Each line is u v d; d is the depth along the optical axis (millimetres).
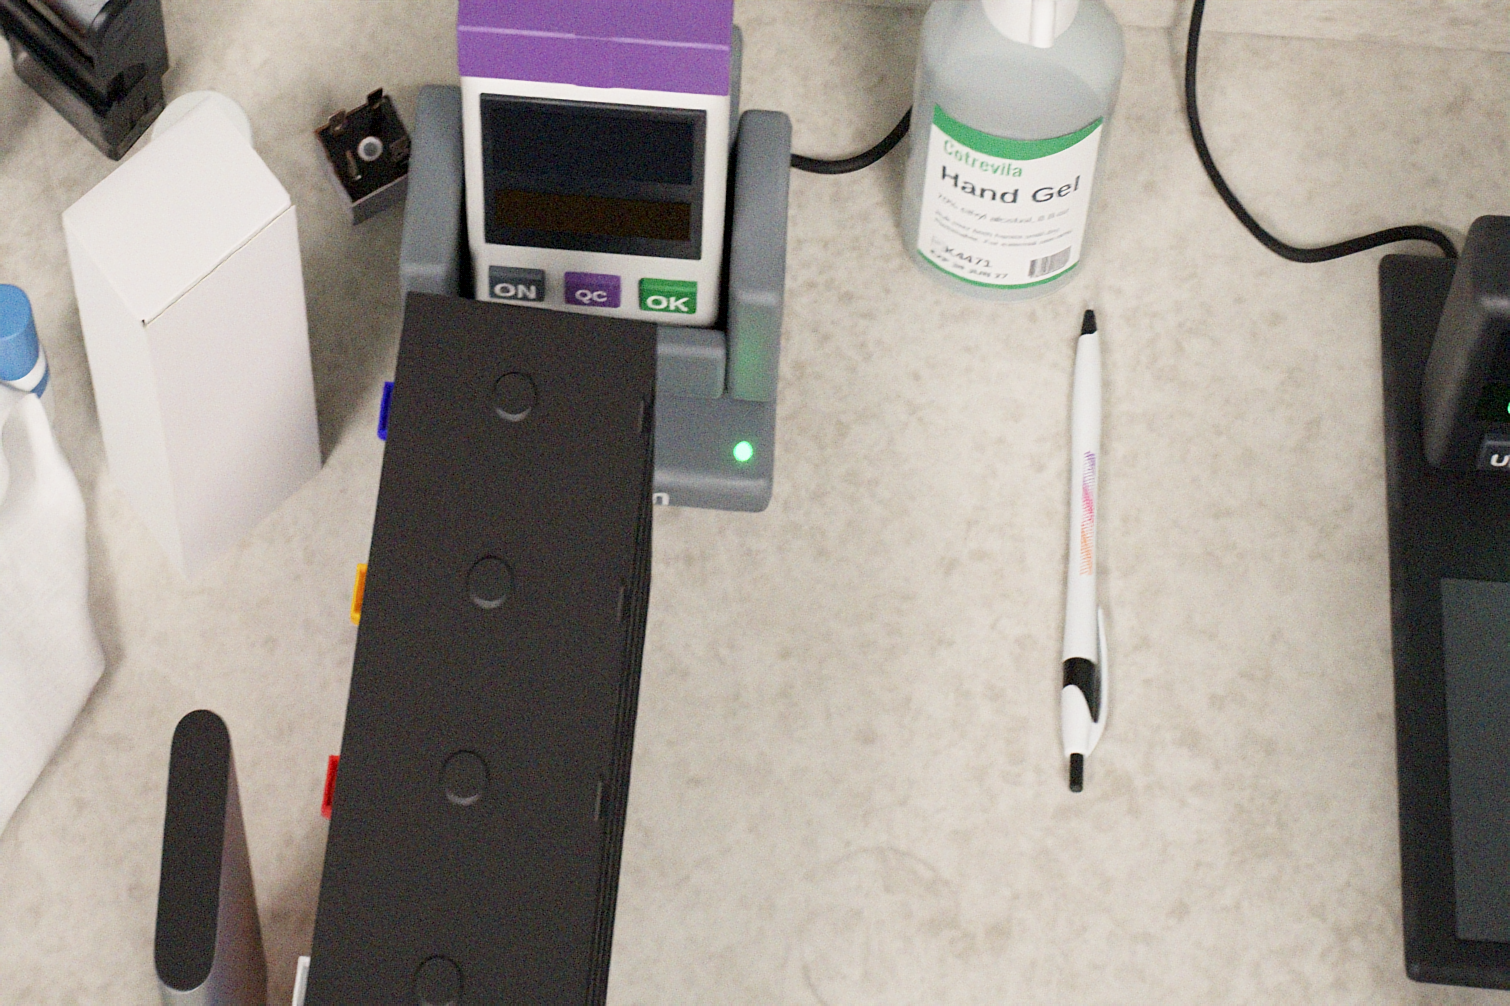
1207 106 1265
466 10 1083
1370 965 1124
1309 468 1201
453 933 990
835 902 1138
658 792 1156
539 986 982
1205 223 1244
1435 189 1248
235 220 1093
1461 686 1150
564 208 1141
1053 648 1175
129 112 1249
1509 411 1151
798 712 1167
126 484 1197
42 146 1270
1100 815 1148
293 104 1275
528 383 1063
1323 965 1125
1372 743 1157
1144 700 1166
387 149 1253
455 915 992
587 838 1001
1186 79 1255
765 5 1288
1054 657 1173
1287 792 1150
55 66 1251
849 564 1190
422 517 1046
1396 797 1149
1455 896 1120
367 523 1201
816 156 1260
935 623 1180
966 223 1197
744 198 1165
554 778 1009
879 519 1197
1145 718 1163
